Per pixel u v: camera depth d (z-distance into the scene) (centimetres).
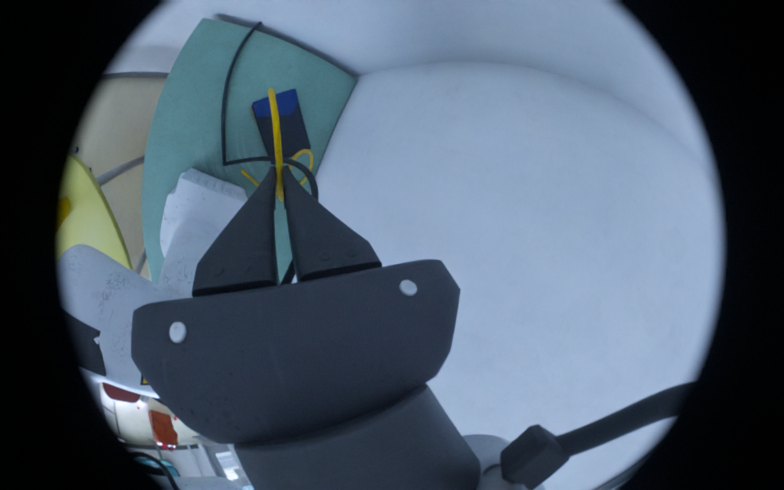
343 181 27.6
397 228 20.9
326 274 6.4
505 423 11.3
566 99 8.8
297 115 24.0
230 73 12.7
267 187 9.4
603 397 5.5
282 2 6.8
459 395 15.1
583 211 9.5
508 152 13.3
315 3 8.1
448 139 17.0
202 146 16.2
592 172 8.7
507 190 13.6
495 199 14.3
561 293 10.6
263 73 16.4
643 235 5.6
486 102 14.1
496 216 14.3
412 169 19.8
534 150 11.8
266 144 23.2
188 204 14.2
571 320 9.7
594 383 6.8
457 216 16.6
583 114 8.1
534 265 12.2
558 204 10.9
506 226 13.8
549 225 11.5
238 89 15.5
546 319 11.2
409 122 20.0
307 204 9.0
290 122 23.9
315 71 21.4
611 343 6.8
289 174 11.5
